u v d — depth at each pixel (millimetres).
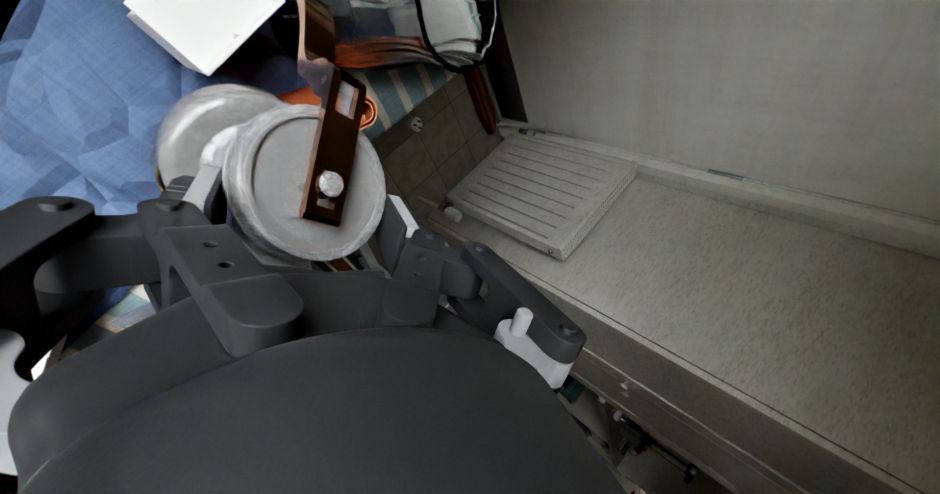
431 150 1557
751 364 891
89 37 247
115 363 54
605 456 3054
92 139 267
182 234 77
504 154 1533
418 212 1641
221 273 70
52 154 256
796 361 865
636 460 2964
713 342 949
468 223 1552
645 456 2961
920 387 764
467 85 1525
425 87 439
